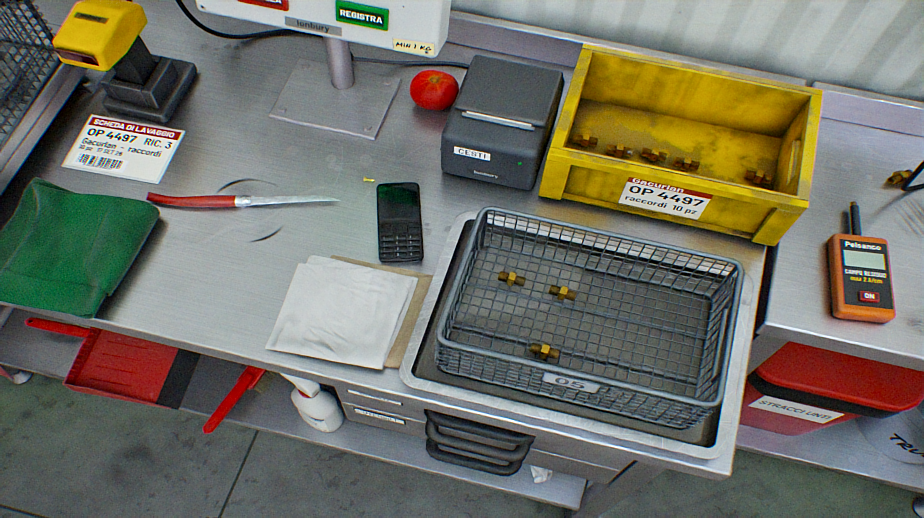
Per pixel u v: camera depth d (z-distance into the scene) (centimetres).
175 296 103.1
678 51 116.8
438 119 116.9
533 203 110.6
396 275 104.2
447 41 123.5
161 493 178.1
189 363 171.3
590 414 96.5
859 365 133.9
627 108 116.5
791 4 104.9
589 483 161.4
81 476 179.5
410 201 108.7
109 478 179.4
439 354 93.0
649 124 115.2
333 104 116.9
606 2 111.7
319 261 105.2
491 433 105.4
